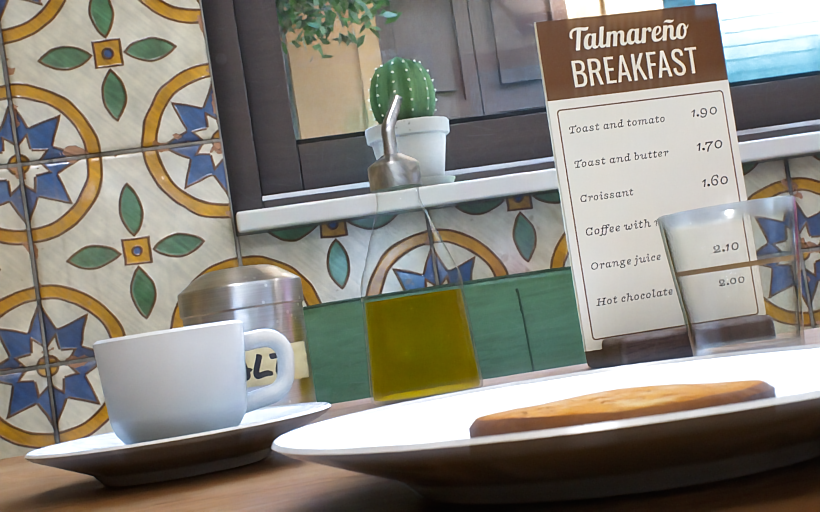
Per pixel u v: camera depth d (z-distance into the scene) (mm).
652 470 310
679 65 838
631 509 297
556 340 1238
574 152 817
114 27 1372
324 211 1357
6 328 1335
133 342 532
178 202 1369
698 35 843
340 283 1389
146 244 1362
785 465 324
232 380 547
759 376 424
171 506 440
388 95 1430
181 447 503
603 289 815
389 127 793
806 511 267
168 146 1372
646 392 377
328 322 1225
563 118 817
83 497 518
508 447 288
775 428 295
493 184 1386
